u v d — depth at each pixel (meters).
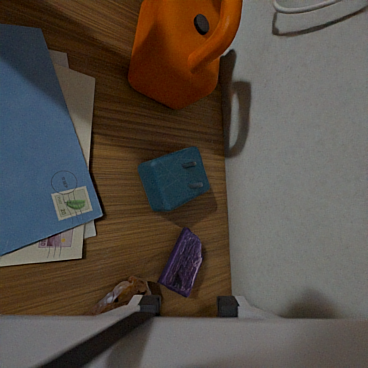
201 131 0.290
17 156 0.165
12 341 0.063
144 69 0.197
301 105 0.235
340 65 0.208
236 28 0.165
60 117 0.185
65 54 0.194
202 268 0.275
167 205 0.210
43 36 0.182
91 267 0.196
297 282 0.238
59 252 0.179
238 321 0.074
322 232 0.219
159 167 0.206
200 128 0.290
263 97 0.270
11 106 0.165
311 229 0.227
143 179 0.223
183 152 0.226
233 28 0.163
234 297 0.120
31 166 0.170
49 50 0.186
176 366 0.053
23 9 0.178
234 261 0.303
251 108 0.283
